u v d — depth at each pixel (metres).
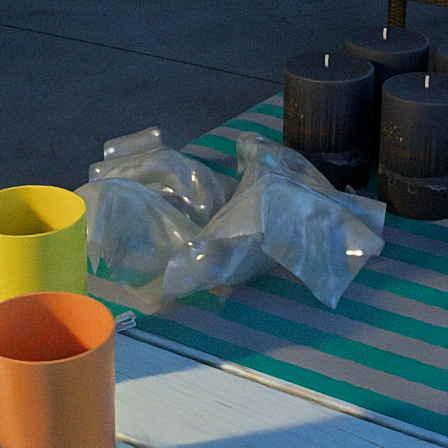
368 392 0.811
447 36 3.888
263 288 0.934
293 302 0.916
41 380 0.633
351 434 0.772
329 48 3.775
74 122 3.249
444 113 0.993
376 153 1.144
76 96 3.419
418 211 1.030
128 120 3.259
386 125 1.022
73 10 4.139
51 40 3.857
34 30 3.950
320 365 0.841
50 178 2.938
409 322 0.890
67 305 0.695
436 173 1.014
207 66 3.630
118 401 0.805
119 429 0.777
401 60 1.105
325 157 1.063
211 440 0.767
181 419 0.787
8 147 3.105
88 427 0.657
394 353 0.853
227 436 0.771
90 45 3.809
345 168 1.071
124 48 3.780
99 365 0.648
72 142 3.130
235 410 0.796
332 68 1.069
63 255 0.770
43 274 0.768
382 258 0.976
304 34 3.897
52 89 3.469
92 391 0.650
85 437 0.659
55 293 0.693
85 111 3.318
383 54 1.103
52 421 0.646
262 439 0.768
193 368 0.839
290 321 0.892
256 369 0.837
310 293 0.927
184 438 0.769
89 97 3.411
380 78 1.113
